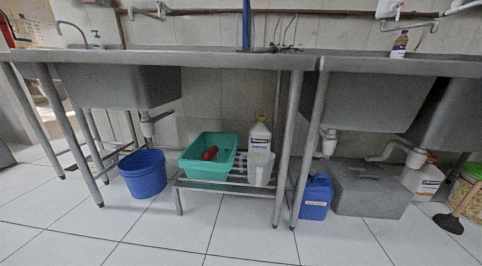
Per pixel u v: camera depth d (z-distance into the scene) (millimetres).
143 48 1037
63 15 1021
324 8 882
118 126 1311
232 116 1181
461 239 752
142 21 993
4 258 606
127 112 1168
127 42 1050
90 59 513
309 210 812
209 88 1117
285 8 899
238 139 1001
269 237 754
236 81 1081
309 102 670
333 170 970
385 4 749
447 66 426
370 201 822
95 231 742
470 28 848
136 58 498
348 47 943
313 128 565
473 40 867
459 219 863
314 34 934
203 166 743
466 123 528
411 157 853
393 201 809
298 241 739
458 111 516
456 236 767
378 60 438
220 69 1061
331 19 898
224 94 1123
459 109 513
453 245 724
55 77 796
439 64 426
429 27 866
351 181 874
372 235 773
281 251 695
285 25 931
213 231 772
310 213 819
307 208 808
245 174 879
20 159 1260
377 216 857
